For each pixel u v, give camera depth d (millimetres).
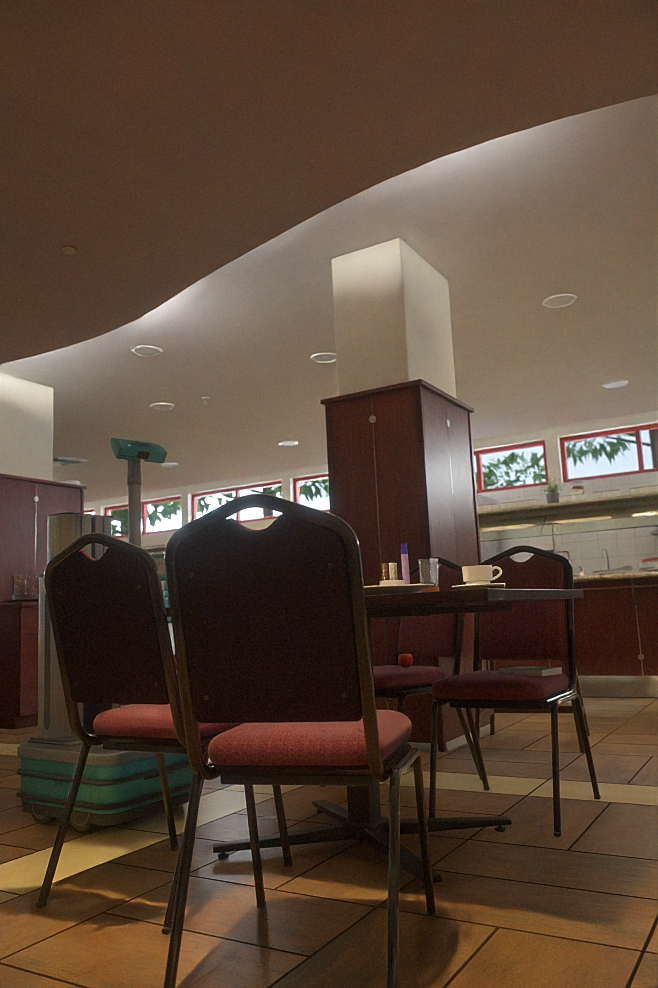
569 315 5697
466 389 7500
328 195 3535
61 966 1647
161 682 1949
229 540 1512
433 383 4565
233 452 9847
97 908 1974
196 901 1991
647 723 4515
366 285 4465
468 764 3573
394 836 1478
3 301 4514
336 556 1463
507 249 4597
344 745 1551
